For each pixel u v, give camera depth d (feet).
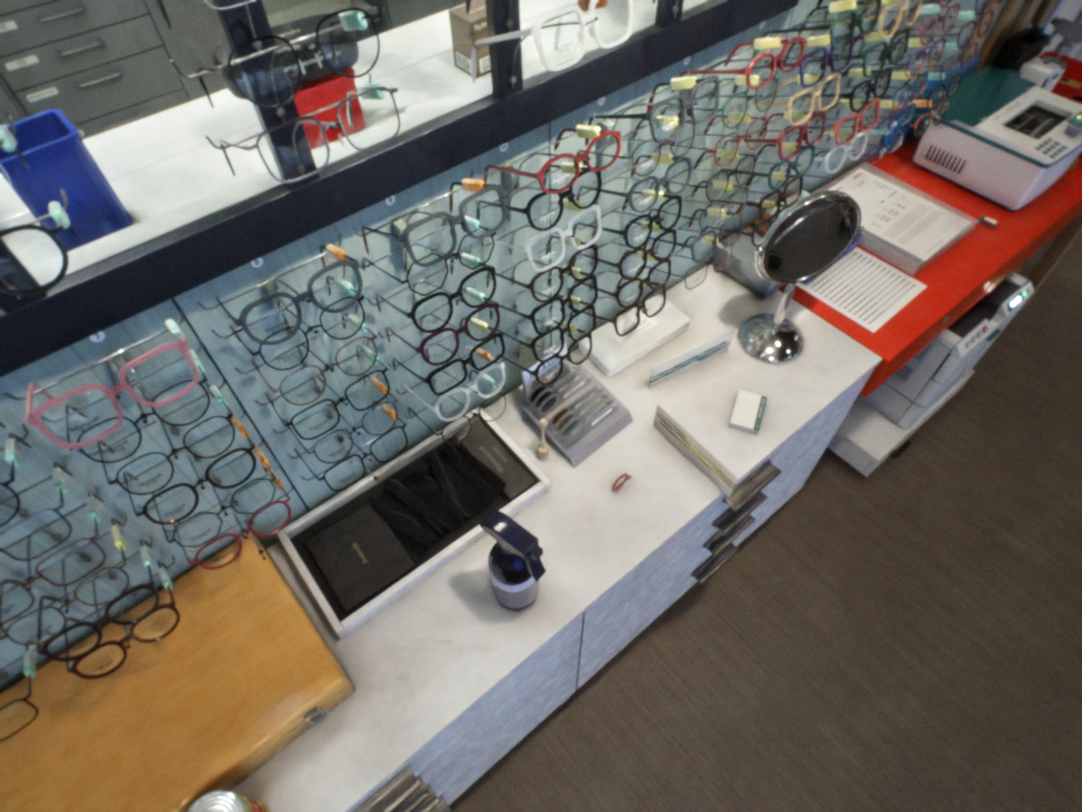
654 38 3.040
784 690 5.523
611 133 2.600
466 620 3.407
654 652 5.726
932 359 5.905
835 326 4.596
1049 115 5.359
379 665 3.281
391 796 3.068
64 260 1.588
